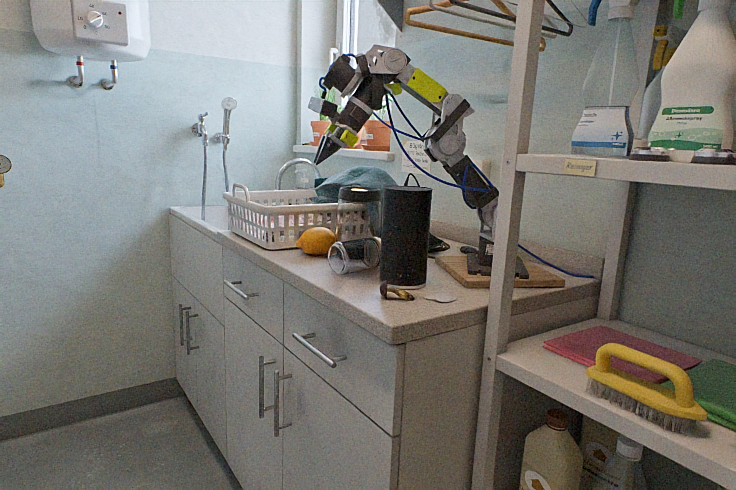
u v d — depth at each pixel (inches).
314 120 92.39
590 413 29.99
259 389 49.58
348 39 88.65
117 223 78.98
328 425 41.65
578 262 46.34
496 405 36.92
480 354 37.42
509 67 51.68
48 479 68.35
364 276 42.88
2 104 68.20
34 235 73.17
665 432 26.93
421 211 38.47
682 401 26.77
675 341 39.71
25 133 70.20
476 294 39.11
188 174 83.54
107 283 79.92
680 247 39.68
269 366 51.49
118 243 79.64
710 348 38.61
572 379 32.47
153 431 79.73
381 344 34.02
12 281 72.82
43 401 78.26
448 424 36.94
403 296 36.85
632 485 31.14
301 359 44.90
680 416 26.55
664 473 42.41
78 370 80.15
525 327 39.94
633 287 43.04
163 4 76.55
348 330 37.53
